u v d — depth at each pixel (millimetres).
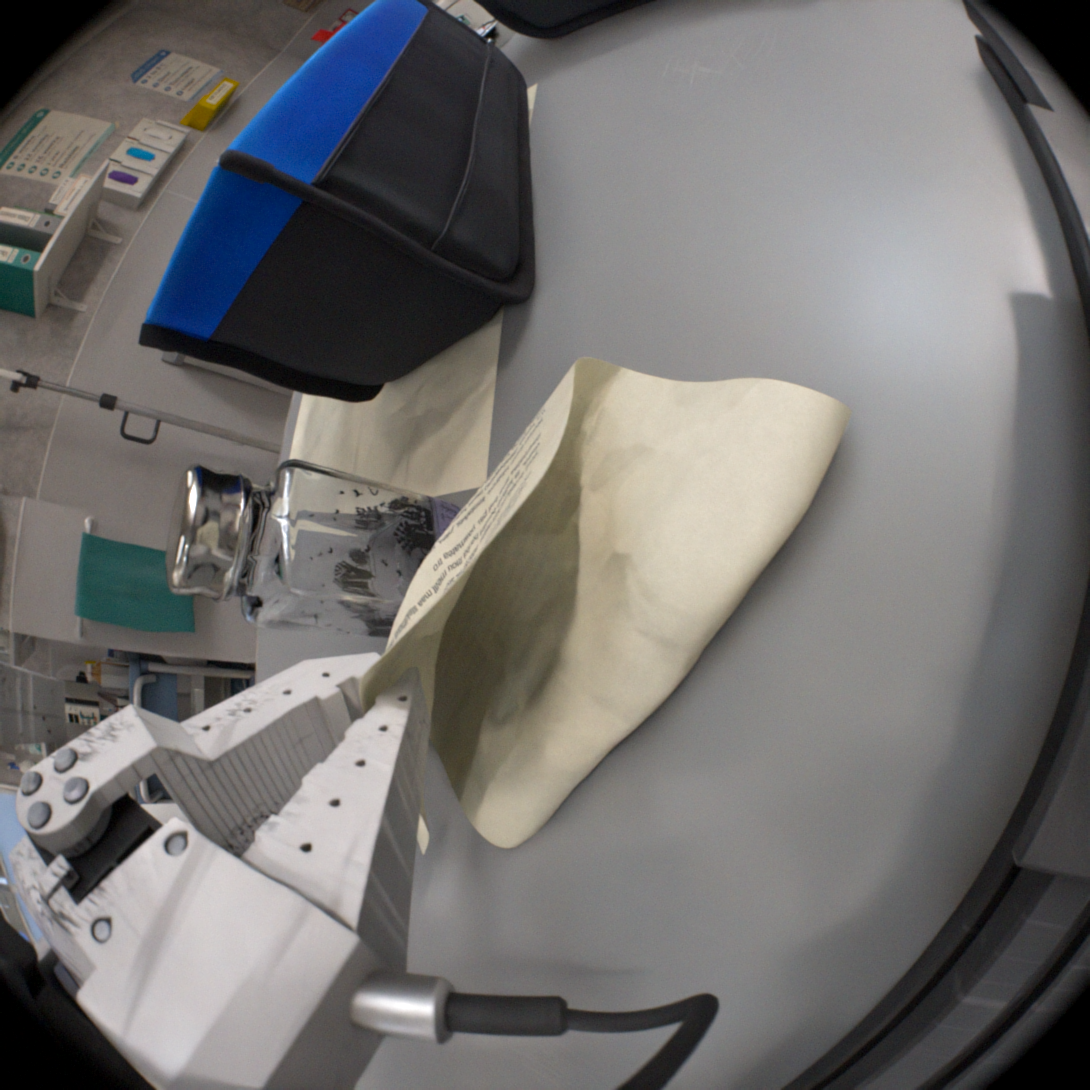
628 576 121
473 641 172
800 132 117
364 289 149
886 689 91
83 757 51
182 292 126
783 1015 79
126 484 1052
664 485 123
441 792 174
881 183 99
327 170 108
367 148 117
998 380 79
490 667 164
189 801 62
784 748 104
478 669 169
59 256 667
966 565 83
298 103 98
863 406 104
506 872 148
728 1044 84
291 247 123
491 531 113
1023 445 75
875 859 82
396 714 89
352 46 116
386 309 161
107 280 917
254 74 1124
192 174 1067
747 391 103
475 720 160
